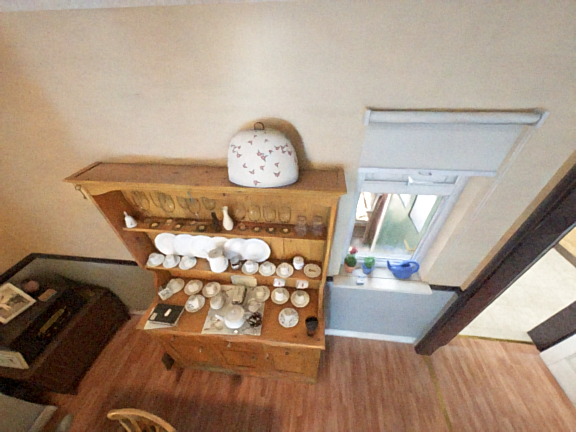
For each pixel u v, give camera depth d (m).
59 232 1.715
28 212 1.602
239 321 1.481
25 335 1.604
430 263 1.519
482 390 1.927
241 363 1.877
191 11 0.793
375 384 1.973
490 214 1.195
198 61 0.888
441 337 1.887
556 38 0.736
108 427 1.778
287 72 0.880
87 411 1.859
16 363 1.600
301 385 1.976
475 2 0.704
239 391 1.949
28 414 1.691
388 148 1.010
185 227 1.342
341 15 0.757
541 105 0.859
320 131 1.012
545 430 1.724
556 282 2.765
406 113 0.883
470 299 1.504
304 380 1.946
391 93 0.887
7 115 1.130
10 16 0.860
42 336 1.712
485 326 2.356
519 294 2.643
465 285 1.556
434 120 0.883
